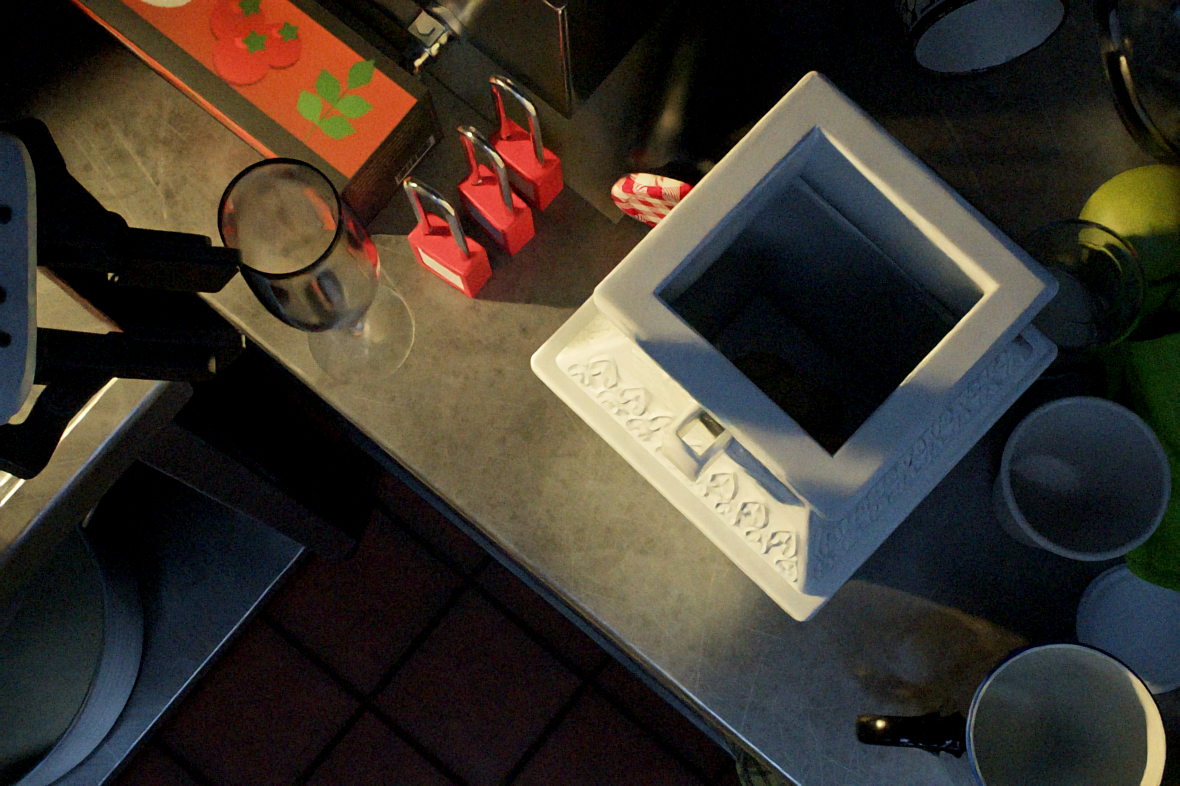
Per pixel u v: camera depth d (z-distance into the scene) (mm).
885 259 735
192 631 1516
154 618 1519
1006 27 921
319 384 899
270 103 854
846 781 856
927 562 877
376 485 1742
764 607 874
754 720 863
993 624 871
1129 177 867
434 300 908
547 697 1698
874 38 934
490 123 927
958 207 618
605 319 717
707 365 608
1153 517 792
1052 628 870
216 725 1697
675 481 717
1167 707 862
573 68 844
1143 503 811
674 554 880
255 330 906
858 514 699
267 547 1530
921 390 605
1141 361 860
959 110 925
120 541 1532
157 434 904
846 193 655
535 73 873
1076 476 881
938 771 857
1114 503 845
